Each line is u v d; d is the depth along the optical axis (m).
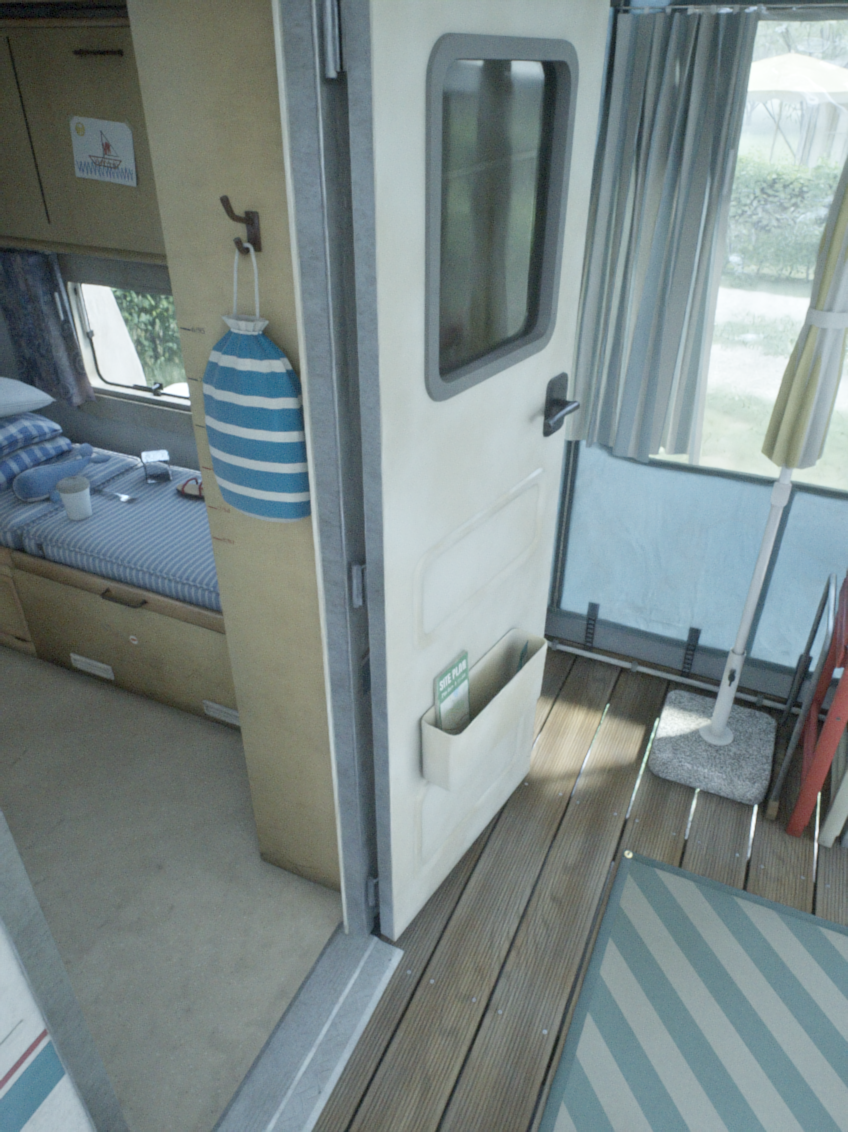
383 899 1.677
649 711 2.373
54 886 1.852
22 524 2.367
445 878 1.880
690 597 2.324
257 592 1.464
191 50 1.021
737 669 2.042
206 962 1.699
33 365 2.809
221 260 1.153
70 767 2.164
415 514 1.247
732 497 2.135
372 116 0.906
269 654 1.534
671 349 1.947
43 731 2.280
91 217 2.271
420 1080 1.506
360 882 1.644
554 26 1.147
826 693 2.281
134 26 1.037
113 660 2.380
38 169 2.267
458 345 1.464
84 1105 0.937
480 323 1.540
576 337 2.029
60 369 2.716
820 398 1.639
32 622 2.465
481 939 1.750
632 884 1.866
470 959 1.710
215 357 1.170
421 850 1.677
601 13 1.244
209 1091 1.486
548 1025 1.594
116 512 2.408
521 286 1.711
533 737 2.277
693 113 1.683
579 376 2.067
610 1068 1.523
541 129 1.274
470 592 1.500
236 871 1.890
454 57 0.976
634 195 1.823
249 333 1.130
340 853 1.611
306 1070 1.516
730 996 1.643
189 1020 1.596
